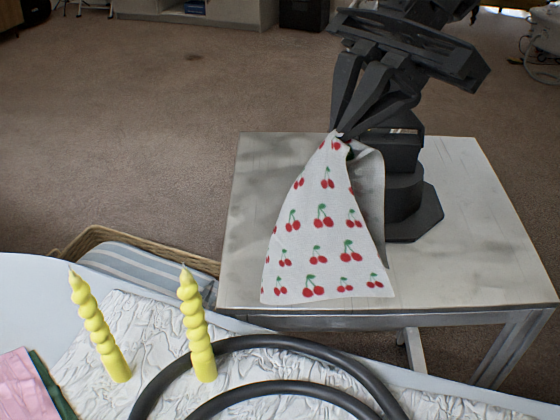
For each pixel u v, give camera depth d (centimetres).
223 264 72.9
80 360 51.5
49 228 196.0
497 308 66.9
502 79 321.9
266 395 48.3
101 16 431.6
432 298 67.7
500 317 68.8
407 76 37.6
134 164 232.9
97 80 311.6
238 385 49.9
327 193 41.7
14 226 196.5
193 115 270.9
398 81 38.3
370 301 67.5
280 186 88.1
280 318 68.3
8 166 232.4
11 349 52.2
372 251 41.7
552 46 337.1
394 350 151.9
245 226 79.6
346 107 40.4
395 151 75.3
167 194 214.7
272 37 372.6
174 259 168.0
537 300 66.8
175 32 384.8
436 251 75.3
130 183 220.9
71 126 263.1
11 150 244.4
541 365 144.4
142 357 52.4
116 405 47.4
